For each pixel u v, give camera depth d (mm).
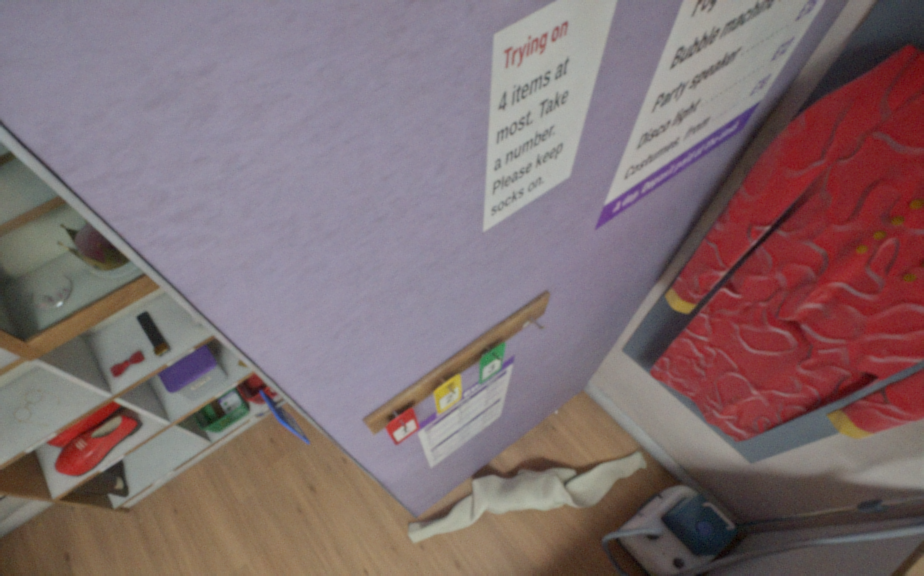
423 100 318
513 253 585
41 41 182
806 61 707
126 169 236
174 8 200
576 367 1505
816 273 770
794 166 702
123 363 1439
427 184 386
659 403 1630
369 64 274
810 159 682
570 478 1823
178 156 247
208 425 1966
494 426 1400
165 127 233
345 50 259
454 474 1622
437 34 287
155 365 1447
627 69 438
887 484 1063
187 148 247
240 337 387
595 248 758
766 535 1522
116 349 1486
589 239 711
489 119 373
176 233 280
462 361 739
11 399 1438
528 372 1136
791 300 829
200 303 333
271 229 322
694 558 1535
